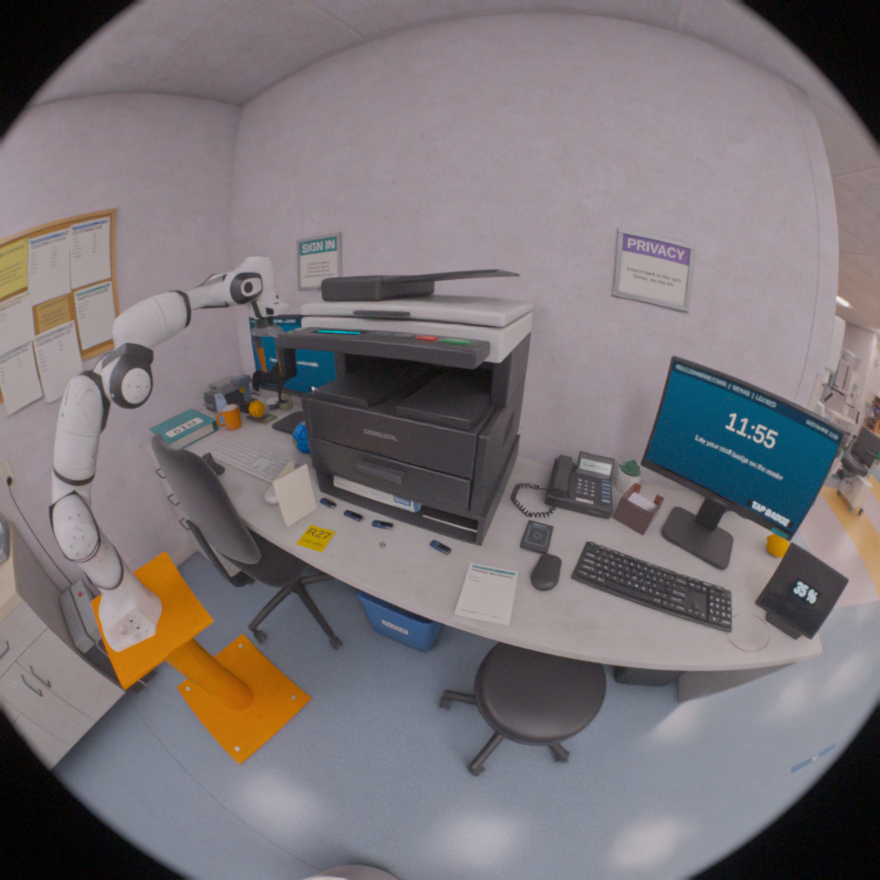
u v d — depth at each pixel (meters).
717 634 0.413
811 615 0.280
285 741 0.665
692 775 0.362
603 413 0.972
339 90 0.771
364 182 0.941
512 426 0.868
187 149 0.803
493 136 0.725
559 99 0.583
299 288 1.228
